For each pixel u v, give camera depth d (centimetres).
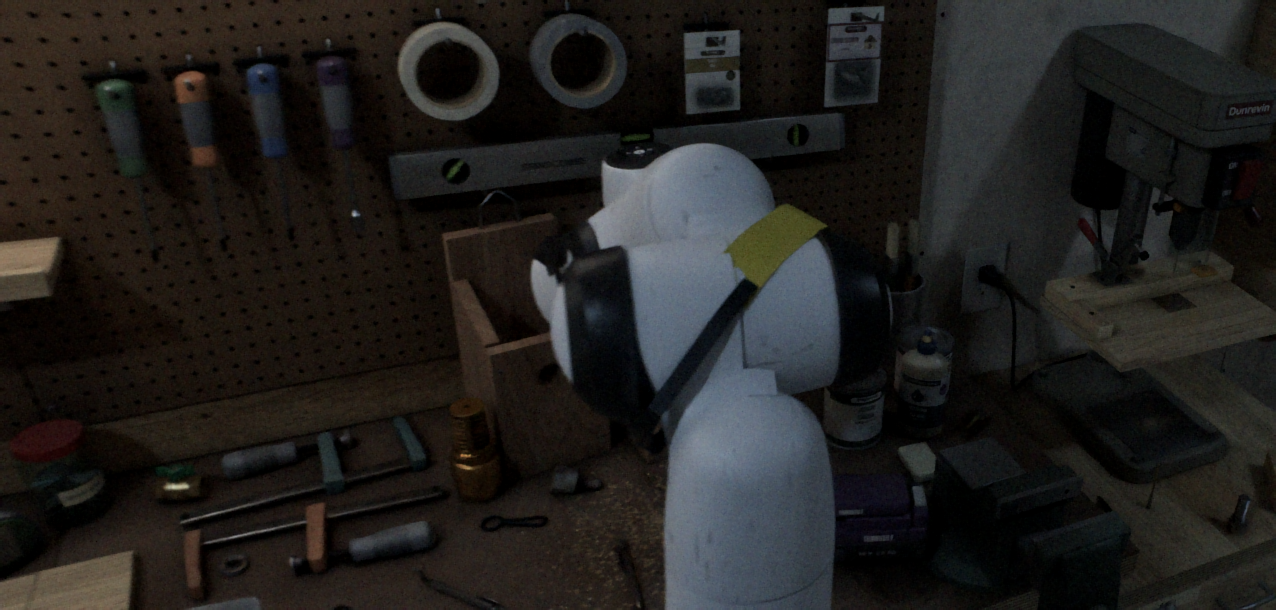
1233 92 155.5
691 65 144.0
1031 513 125.6
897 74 163.5
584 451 146.2
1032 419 196.3
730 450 64.0
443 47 130.3
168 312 127.8
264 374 137.8
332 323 139.4
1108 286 176.6
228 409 137.7
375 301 140.9
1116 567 118.9
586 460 146.6
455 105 128.2
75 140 114.2
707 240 69.9
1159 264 185.8
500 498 138.5
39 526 124.7
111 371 127.3
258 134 124.0
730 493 64.0
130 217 120.6
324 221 132.8
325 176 130.3
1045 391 199.7
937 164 179.1
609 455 148.0
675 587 69.1
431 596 123.1
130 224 121.0
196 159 117.2
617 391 65.8
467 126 136.2
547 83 131.7
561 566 129.4
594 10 137.2
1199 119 156.8
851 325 69.9
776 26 150.3
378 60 127.2
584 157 143.1
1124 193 183.0
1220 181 160.6
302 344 138.6
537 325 148.4
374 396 147.5
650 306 65.8
